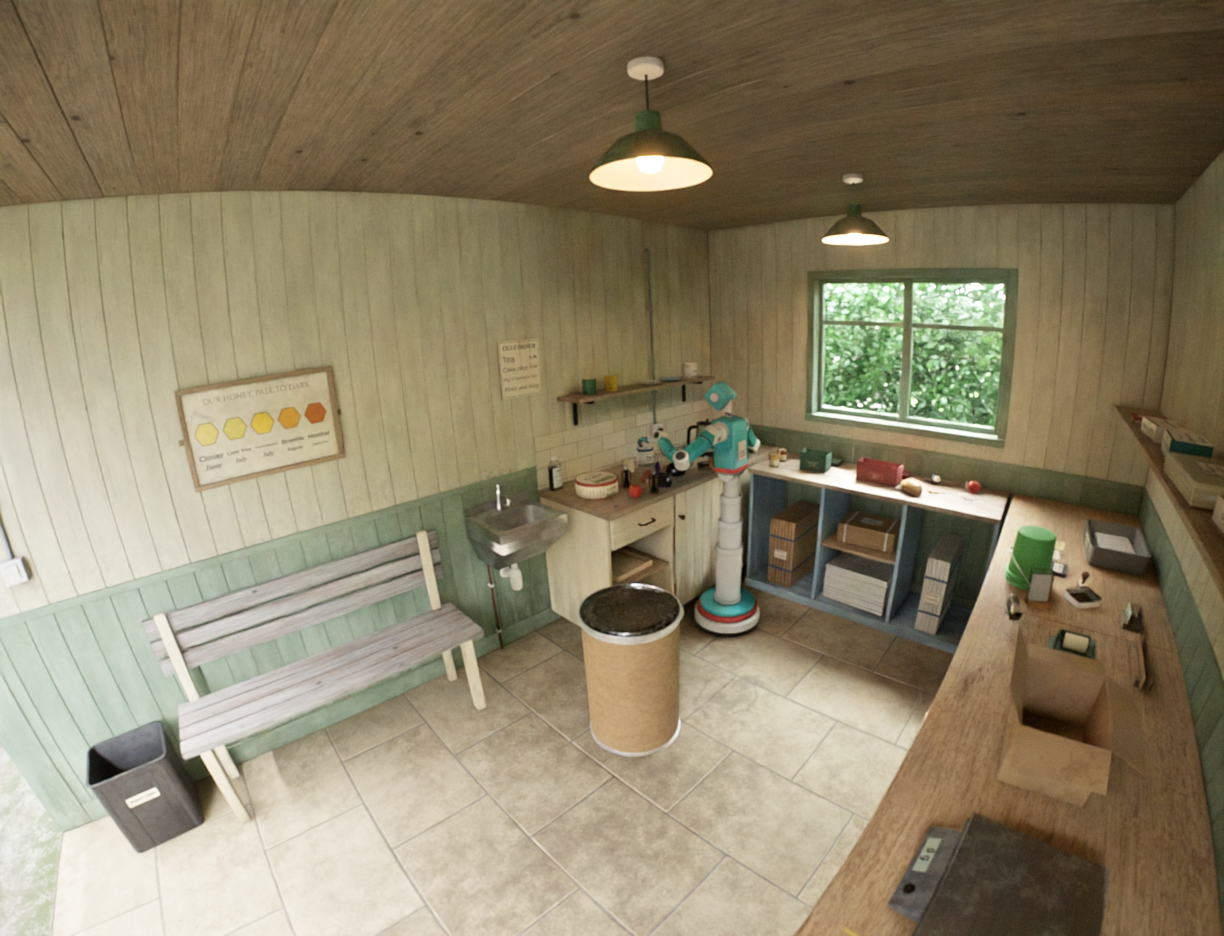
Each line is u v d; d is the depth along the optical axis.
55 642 1.270
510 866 1.501
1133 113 0.930
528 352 2.675
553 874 1.475
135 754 1.452
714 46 0.980
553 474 2.808
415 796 1.786
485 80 1.097
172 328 1.495
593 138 1.600
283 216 1.706
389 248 2.057
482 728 2.203
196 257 1.506
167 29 0.588
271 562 1.898
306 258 1.811
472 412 2.513
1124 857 0.589
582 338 2.932
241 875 1.301
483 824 1.676
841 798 1.702
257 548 1.844
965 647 1.308
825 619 2.954
